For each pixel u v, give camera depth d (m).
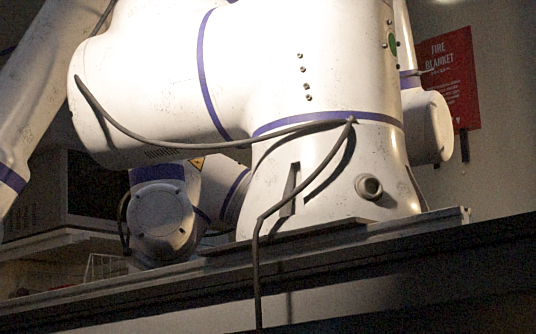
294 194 1.044
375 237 1.000
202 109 1.166
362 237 1.014
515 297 0.928
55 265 4.172
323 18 1.112
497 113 3.261
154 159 1.243
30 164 3.857
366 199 1.053
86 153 3.797
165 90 1.174
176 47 1.176
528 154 3.171
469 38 3.345
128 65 1.196
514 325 1.560
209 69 1.153
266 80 1.127
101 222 3.787
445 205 3.332
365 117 1.094
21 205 3.856
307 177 1.048
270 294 1.069
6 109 1.852
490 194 3.234
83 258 4.124
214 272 1.125
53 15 1.899
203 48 1.159
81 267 4.262
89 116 1.216
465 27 3.377
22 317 1.301
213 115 1.166
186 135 1.193
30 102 1.864
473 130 3.307
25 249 3.826
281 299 1.059
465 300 0.931
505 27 3.288
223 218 1.841
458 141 3.336
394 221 0.989
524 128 3.193
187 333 1.134
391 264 0.981
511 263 0.904
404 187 1.082
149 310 1.176
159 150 1.221
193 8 1.234
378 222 1.001
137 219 1.659
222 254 1.122
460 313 1.386
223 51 1.148
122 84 1.195
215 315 1.112
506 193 3.200
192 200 1.821
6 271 4.003
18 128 1.855
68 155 3.737
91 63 1.222
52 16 1.899
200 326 1.124
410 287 0.964
